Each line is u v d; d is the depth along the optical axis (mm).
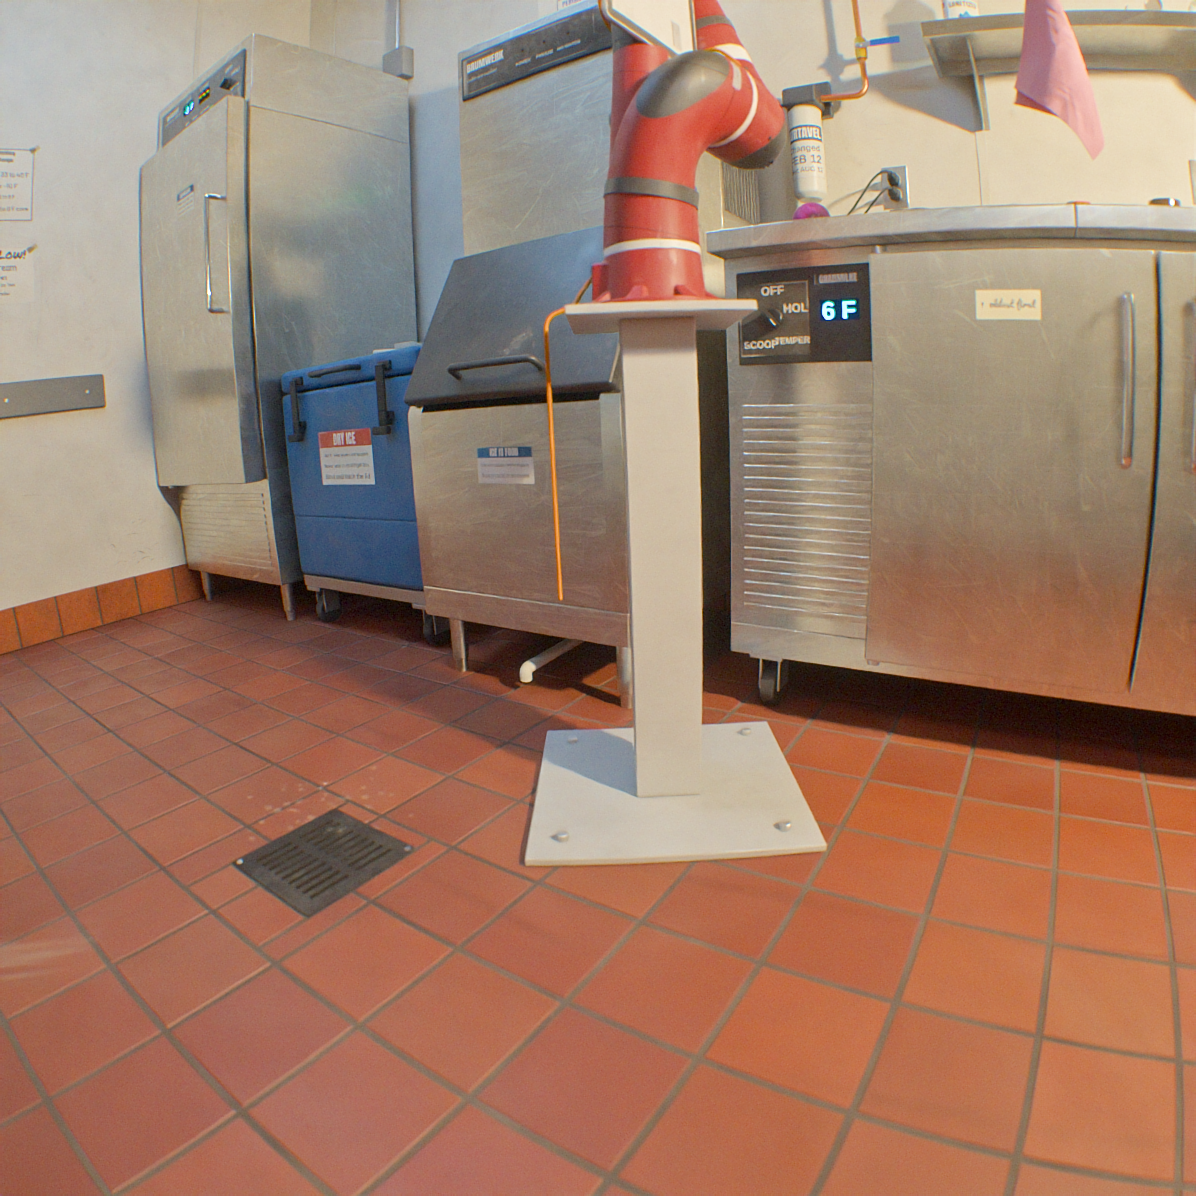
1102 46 1125
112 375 2204
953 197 1493
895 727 1302
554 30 1340
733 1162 496
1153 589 901
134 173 2102
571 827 1025
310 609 2376
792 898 850
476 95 1497
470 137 1544
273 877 920
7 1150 425
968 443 1020
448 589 1622
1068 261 863
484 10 2062
